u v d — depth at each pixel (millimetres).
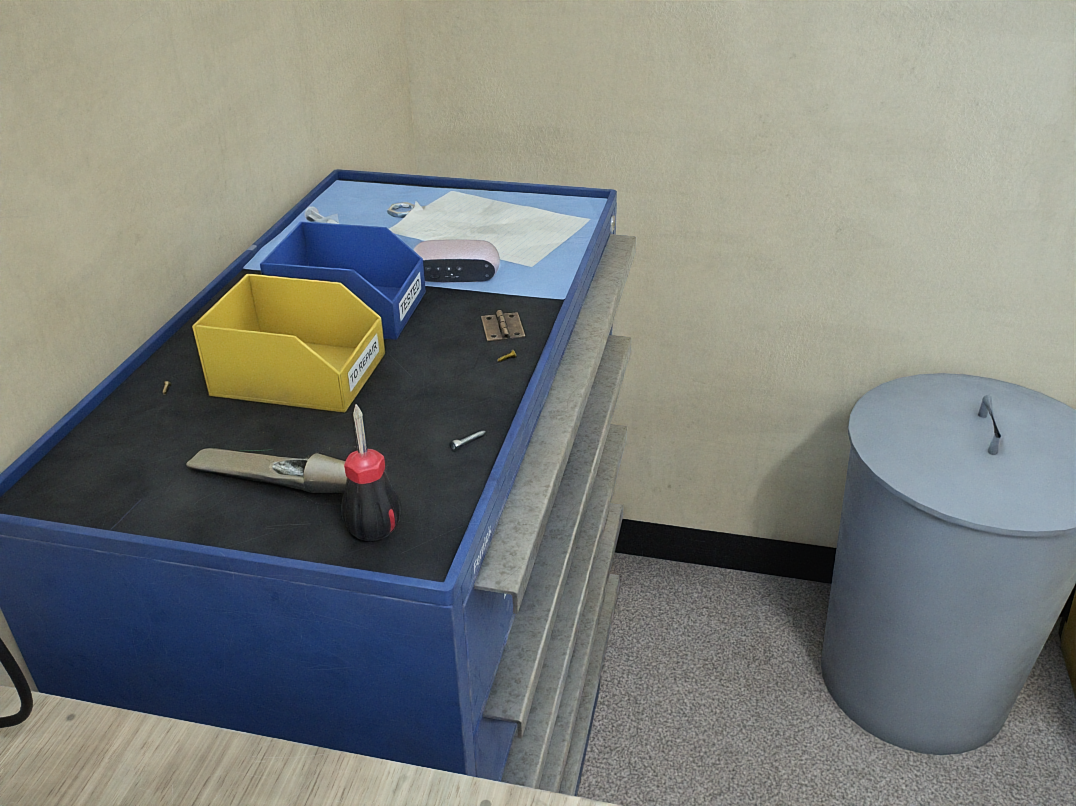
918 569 1488
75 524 750
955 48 1441
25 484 792
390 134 1599
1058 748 1717
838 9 1447
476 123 1671
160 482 792
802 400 1831
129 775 668
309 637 735
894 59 1468
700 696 1820
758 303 1741
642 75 1564
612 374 1260
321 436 842
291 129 1257
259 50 1155
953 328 1685
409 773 667
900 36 1449
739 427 1896
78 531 728
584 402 963
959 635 1522
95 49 872
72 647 813
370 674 744
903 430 1540
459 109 1663
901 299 1677
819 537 2002
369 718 776
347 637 725
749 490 1975
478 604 758
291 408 879
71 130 854
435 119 1683
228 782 662
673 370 1857
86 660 819
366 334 906
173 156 1008
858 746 1725
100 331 924
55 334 863
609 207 1228
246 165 1155
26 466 806
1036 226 1558
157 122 975
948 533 1420
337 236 1042
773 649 1912
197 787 659
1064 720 1766
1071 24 1391
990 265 1610
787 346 1775
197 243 1071
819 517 1974
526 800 649
